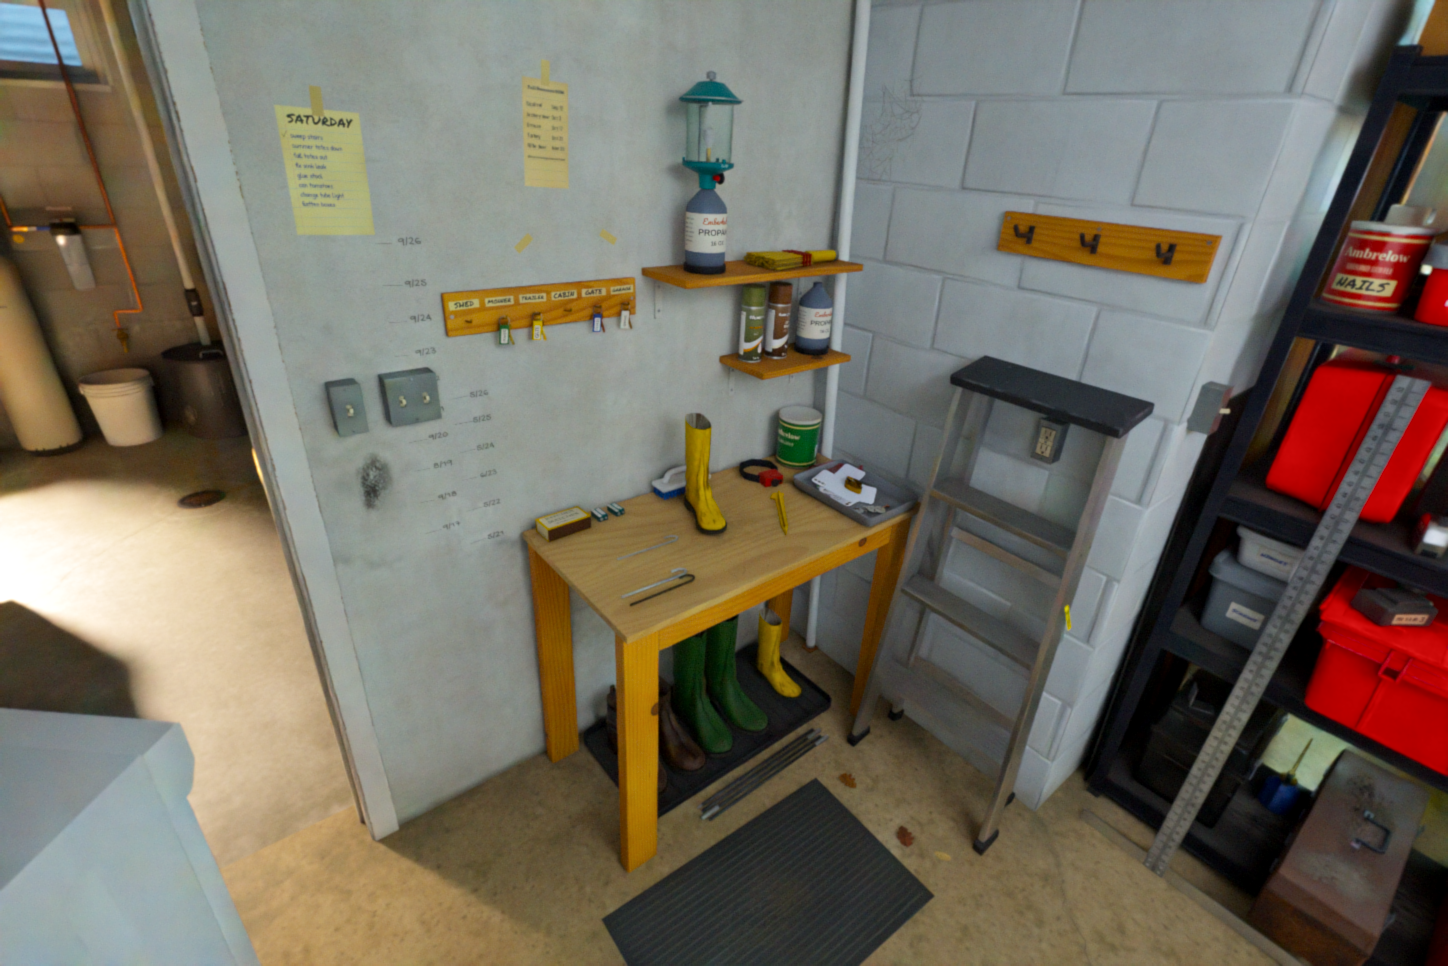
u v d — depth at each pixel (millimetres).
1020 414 1711
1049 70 1465
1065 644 1769
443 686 1762
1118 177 1414
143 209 3719
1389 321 1302
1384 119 1239
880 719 2274
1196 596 1899
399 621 1613
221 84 1069
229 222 1129
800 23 1692
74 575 2746
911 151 1766
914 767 2104
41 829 869
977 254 1695
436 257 1363
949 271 1766
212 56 1050
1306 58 1152
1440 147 2206
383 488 1470
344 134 1192
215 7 1032
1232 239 1294
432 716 1775
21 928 826
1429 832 1989
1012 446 1749
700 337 1865
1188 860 1869
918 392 1934
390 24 1175
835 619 2456
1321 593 1585
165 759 1017
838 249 1981
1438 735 1360
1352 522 1418
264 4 1065
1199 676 1992
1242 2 1198
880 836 1887
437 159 1298
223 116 1077
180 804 1056
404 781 1797
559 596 1817
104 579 2733
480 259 1418
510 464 1642
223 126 1080
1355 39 1228
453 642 1730
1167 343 1418
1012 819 1957
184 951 1085
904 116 1757
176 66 1022
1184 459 1562
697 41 1539
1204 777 1702
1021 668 1892
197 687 2246
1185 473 1616
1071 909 1730
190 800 1877
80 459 3645
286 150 1149
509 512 1691
